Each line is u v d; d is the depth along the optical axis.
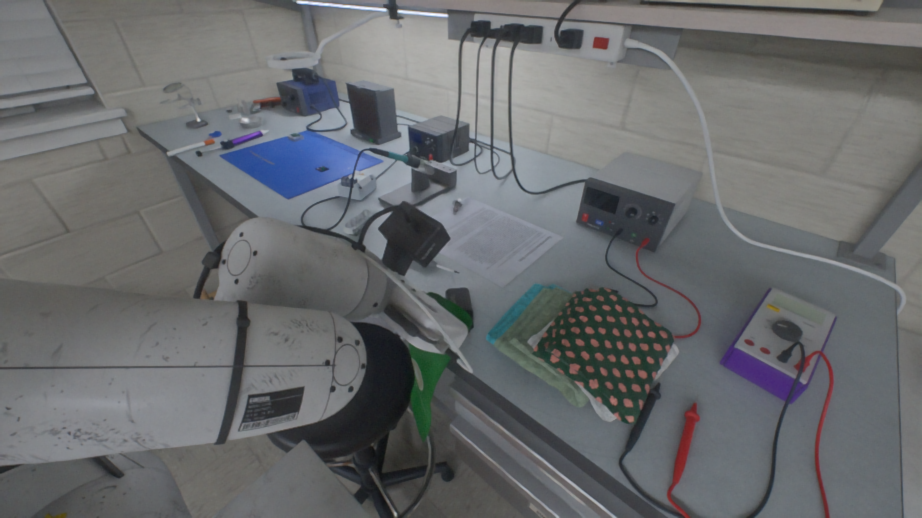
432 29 1.219
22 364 0.159
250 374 0.204
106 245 1.424
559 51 0.695
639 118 0.931
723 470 0.429
